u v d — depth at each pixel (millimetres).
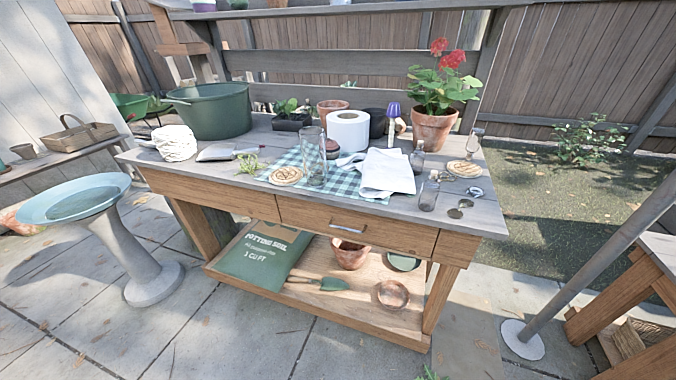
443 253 604
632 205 1843
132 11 3645
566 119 2601
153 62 4081
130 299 1232
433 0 626
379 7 673
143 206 1967
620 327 916
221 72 1110
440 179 652
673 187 552
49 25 1759
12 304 1264
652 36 2068
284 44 3171
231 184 683
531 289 1282
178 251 1558
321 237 1366
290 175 665
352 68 929
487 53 747
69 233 1715
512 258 1454
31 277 1405
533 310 1188
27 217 883
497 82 2637
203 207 1376
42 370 1010
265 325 1153
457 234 555
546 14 2209
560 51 2323
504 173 2291
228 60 1087
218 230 1510
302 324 1154
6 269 1457
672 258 724
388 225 612
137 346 1084
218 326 1153
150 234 1691
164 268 1344
